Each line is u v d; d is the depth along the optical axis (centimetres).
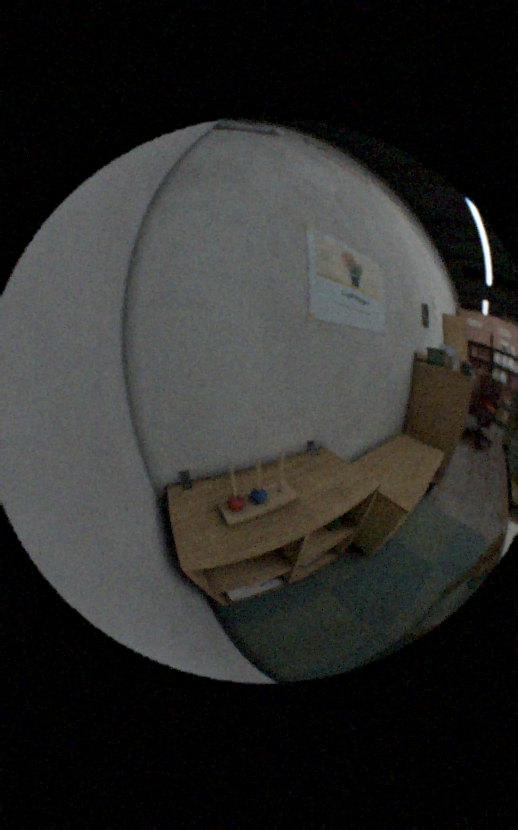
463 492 70.8
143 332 36.7
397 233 69.9
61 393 10.0
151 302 35.4
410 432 110.4
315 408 66.7
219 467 55.7
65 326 9.5
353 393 74.8
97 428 18.8
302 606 39.1
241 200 33.3
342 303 60.3
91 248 8.7
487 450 100.1
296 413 63.3
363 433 87.3
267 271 45.8
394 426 106.7
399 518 48.1
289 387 59.3
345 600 37.6
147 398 41.4
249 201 34.4
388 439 107.0
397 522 48.6
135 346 36.7
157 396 42.5
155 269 32.7
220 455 54.8
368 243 59.4
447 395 80.1
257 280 45.5
